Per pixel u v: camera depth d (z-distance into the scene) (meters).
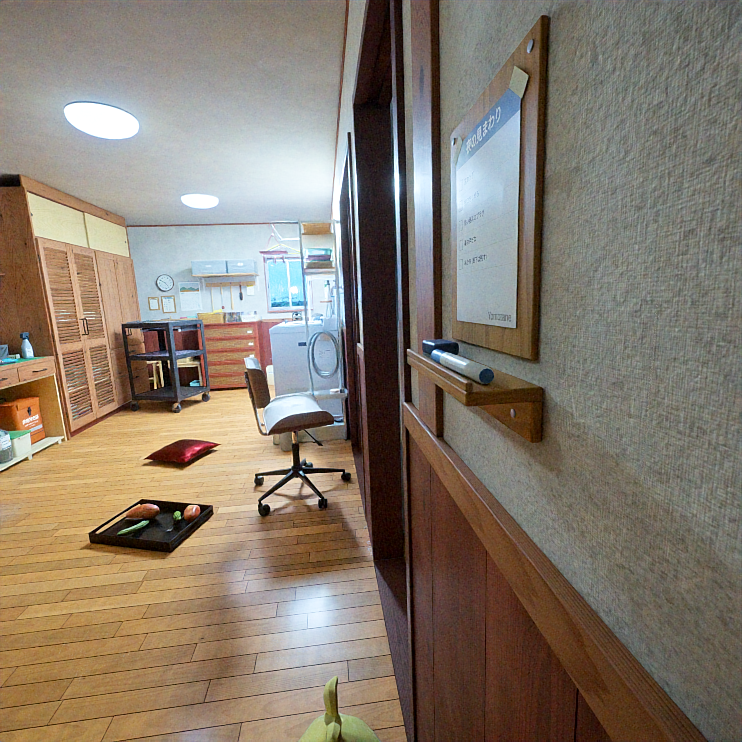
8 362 3.091
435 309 0.563
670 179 0.187
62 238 3.805
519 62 0.304
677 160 0.183
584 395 0.260
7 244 3.362
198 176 3.543
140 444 3.485
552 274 0.288
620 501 0.233
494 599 0.414
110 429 3.966
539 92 0.281
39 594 1.672
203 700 1.191
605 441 0.242
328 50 1.847
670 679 0.204
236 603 1.574
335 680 0.824
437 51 0.507
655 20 0.190
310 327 3.410
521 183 0.312
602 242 0.235
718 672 0.178
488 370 0.321
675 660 0.201
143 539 1.946
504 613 0.391
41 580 1.760
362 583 1.655
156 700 1.197
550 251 0.288
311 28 1.694
